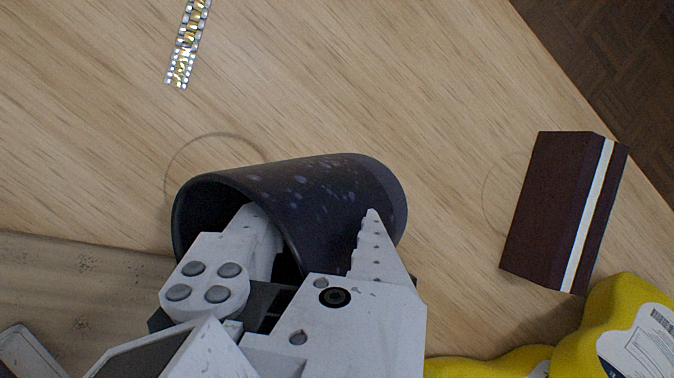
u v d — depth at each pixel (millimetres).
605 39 1313
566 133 341
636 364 312
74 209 270
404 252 343
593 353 309
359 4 310
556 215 329
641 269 424
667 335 343
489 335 378
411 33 324
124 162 275
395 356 94
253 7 289
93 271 268
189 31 276
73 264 264
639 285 371
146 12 270
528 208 356
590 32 1293
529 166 367
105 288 271
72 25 259
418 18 325
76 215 271
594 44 1303
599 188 328
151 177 281
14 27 250
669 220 429
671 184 1465
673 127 1439
